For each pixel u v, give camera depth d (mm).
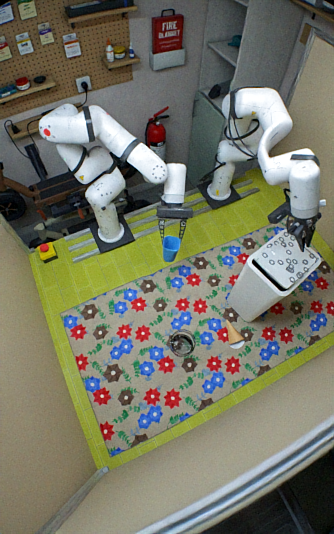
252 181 1481
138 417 987
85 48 1357
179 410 1001
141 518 362
